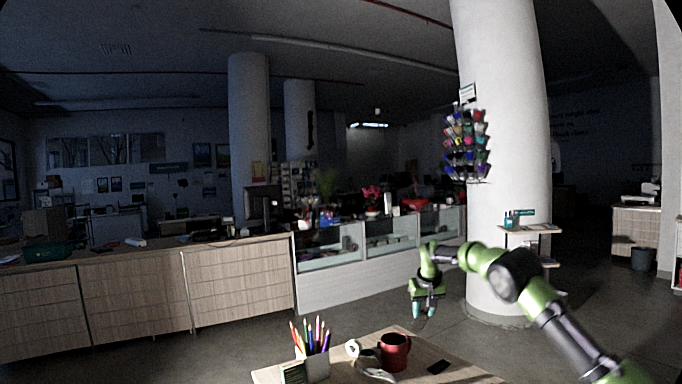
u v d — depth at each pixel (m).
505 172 2.592
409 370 0.833
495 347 2.323
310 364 0.796
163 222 4.722
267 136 6.294
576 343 0.328
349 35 5.506
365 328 2.949
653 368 1.699
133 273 2.503
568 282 3.404
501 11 2.426
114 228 7.644
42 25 3.543
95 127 8.692
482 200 2.797
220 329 2.988
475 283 2.934
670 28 2.771
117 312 2.422
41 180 7.901
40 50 4.194
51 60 4.603
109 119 8.913
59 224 4.378
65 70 5.122
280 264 3.231
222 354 2.506
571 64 6.498
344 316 3.253
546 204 2.567
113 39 4.347
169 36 4.679
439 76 8.229
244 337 2.831
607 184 8.514
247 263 3.054
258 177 6.013
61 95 6.461
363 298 3.722
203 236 2.937
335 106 11.897
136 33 4.325
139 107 8.937
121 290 2.445
